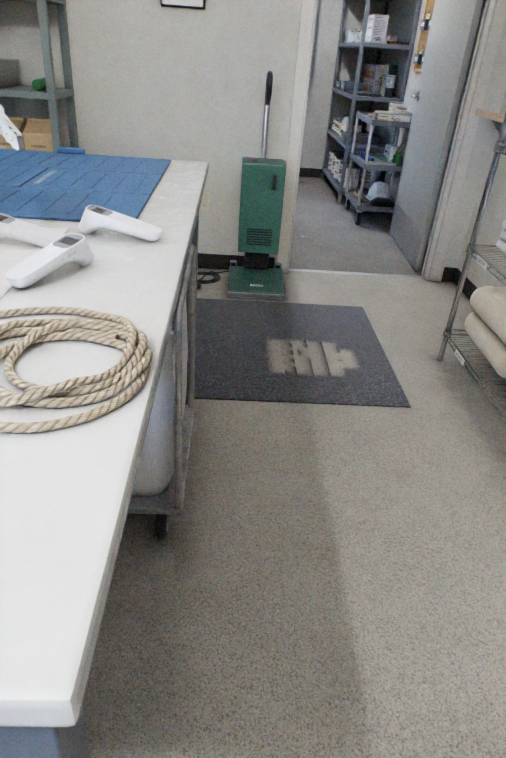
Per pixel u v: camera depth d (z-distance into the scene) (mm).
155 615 1331
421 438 2032
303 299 3108
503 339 2097
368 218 4788
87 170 1402
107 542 379
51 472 434
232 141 3062
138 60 2849
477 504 1745
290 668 1239
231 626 1319
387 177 5059
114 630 1290
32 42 2797
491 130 3065
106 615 1322
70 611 331
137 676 1200
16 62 2777
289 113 2996
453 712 1179
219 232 3327
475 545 1595
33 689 290
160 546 1514
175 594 1385
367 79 5413
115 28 2774
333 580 1455
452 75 3152
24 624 321
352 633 1324
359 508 1694
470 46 2966
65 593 341
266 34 2803
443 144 3223
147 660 1232
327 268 3589
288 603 1385
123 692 1168
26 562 359
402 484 1804
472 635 1341
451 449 1986
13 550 367
